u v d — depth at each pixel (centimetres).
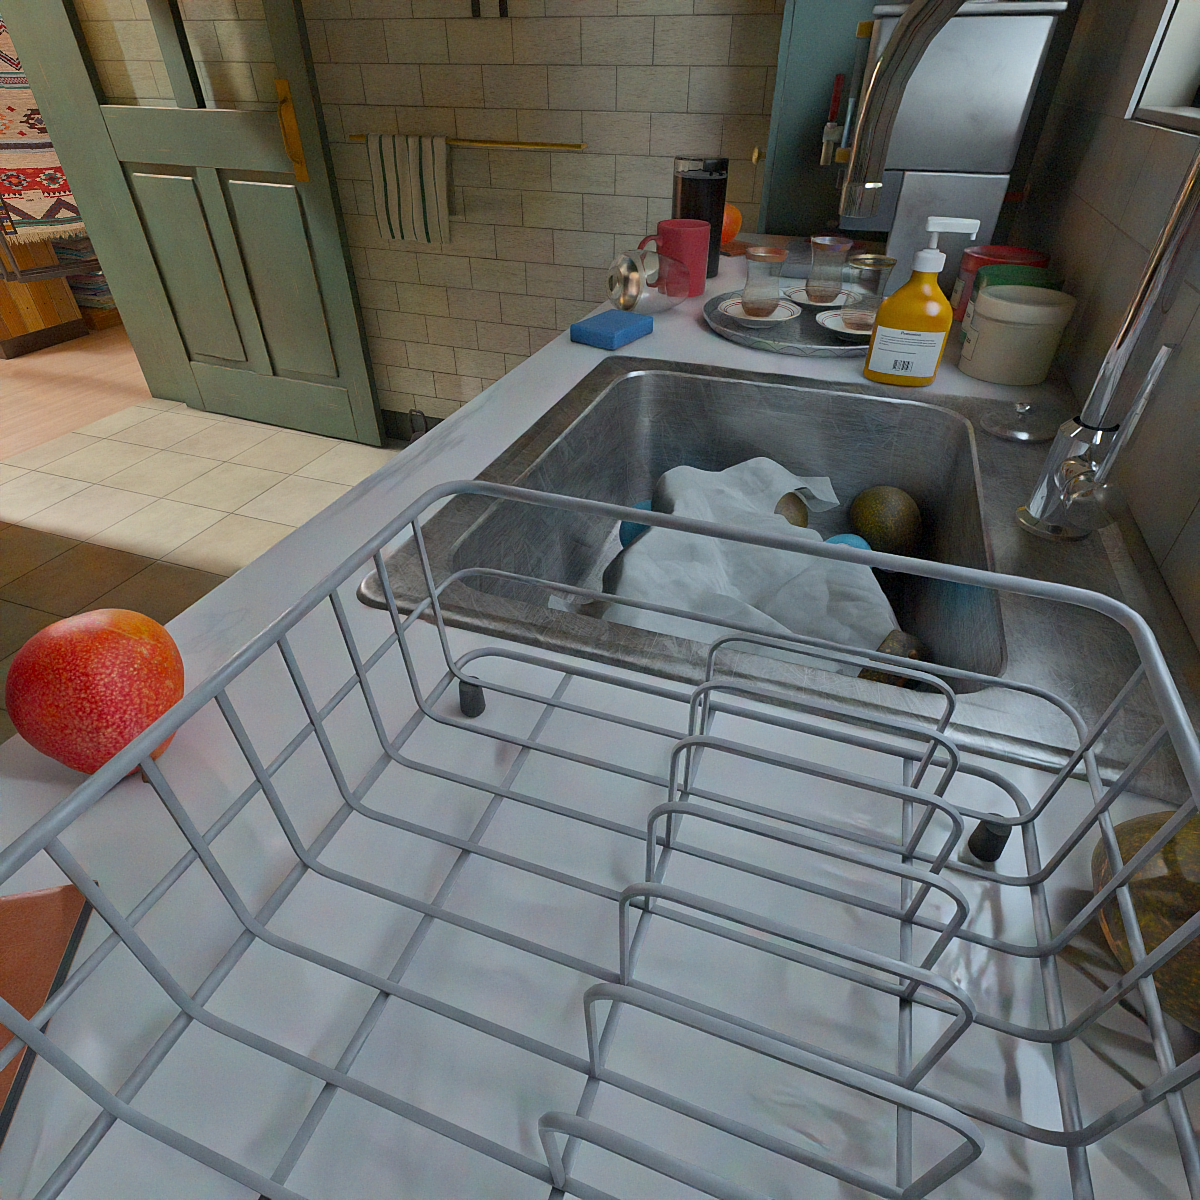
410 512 31.7
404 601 46.3
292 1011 26.6
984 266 90.1
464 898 30.2
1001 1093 24.6
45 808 33.8
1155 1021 19.5
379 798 34.3
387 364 265.2
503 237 223.6
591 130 198.3
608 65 188.3
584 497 75.9
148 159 243.6
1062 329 77.2
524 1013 26.6
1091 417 49.4
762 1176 22.7
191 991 27.1
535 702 39.6
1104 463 45.7
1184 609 45.8
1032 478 61.2
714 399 82.2
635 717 38.7
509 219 219.8
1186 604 45.7
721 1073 25.0
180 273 267.0
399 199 221.4
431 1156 23.1
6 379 334.1
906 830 30.7
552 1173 19.5
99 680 32.2
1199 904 23.3
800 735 37.7
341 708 39.1
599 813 33.7
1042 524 53.5
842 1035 26.0
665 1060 25.3
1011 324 76.7
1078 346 79.7
